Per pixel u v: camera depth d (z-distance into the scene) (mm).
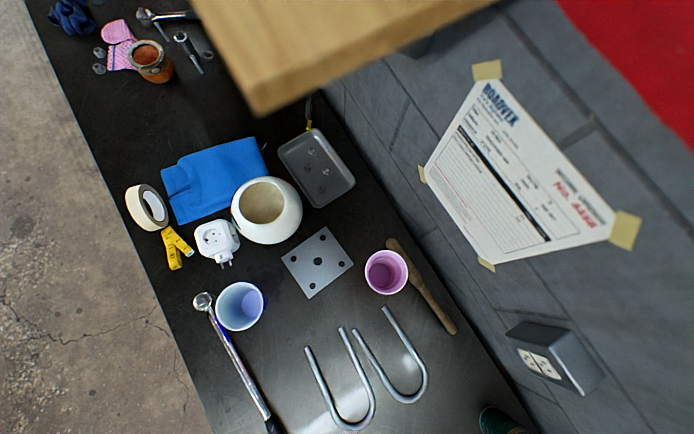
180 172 784
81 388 1416
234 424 654
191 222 758
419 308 735
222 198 761
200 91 852
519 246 429
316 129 810
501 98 326
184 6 920
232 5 148
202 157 790
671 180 230
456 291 753
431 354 710
